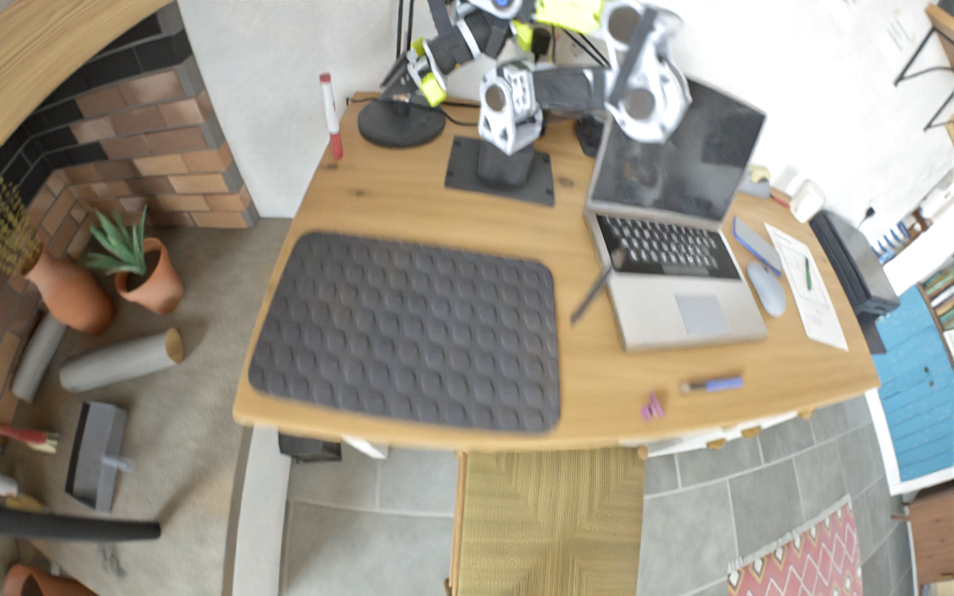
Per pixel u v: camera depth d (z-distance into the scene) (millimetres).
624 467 593
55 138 433
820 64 435
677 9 442
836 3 316
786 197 745
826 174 678
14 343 396
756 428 672
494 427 316
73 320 476
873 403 1281
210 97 550
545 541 514
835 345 468
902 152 519
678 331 395
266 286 768
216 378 627
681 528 920
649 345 378
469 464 568
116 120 474
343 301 359
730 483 1016
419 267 397
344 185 454
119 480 441
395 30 507
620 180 459
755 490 1005
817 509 959
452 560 711
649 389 364
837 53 398
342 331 341
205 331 674
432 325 362
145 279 579
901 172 577
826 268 609
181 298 700
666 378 375
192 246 785
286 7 438
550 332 380
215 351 657
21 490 293
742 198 654
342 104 625
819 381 414
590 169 567
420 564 795
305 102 609
